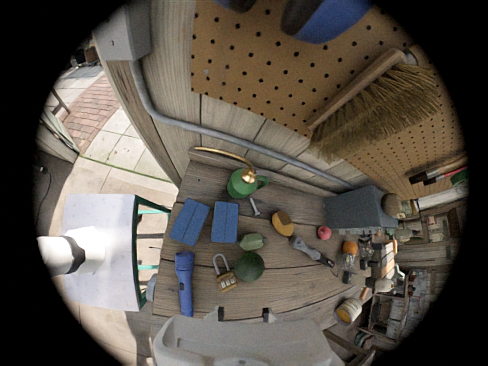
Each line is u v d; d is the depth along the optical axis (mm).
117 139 963
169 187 1052
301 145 277
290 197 433
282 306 283
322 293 341
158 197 984
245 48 101
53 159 515
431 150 132
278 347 71
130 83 147
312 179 434
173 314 190
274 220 341
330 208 459
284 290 305
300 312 291
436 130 92
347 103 112
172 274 228
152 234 864
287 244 363
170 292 210
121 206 334
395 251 561
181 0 52
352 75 101
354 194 371
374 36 51
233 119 233
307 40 58
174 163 455
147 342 458
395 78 53
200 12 62
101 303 178
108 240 277
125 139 1003
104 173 821
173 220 273
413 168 208
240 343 76
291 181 401
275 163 370
